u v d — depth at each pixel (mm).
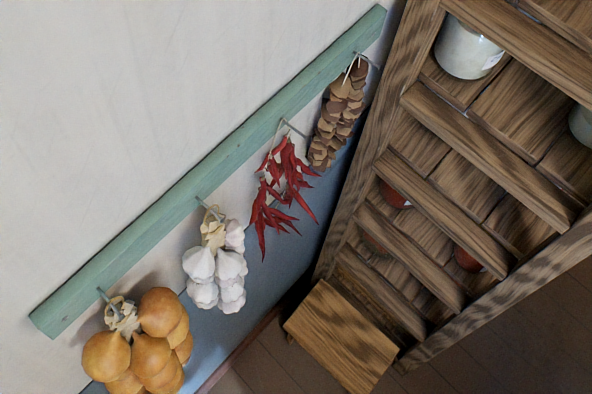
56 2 422
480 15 846
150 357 848
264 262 1553
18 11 401
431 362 2133
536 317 2214
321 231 1940
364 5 909
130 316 794
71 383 976
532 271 1123
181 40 578
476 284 1466
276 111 840
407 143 1334
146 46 540
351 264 1859
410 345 2037
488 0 860
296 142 1090
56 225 618
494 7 853
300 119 1022
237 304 1056
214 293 977
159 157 701
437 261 1499
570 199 997
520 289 1192
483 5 855
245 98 785
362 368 1927
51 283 693
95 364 792
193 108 689
